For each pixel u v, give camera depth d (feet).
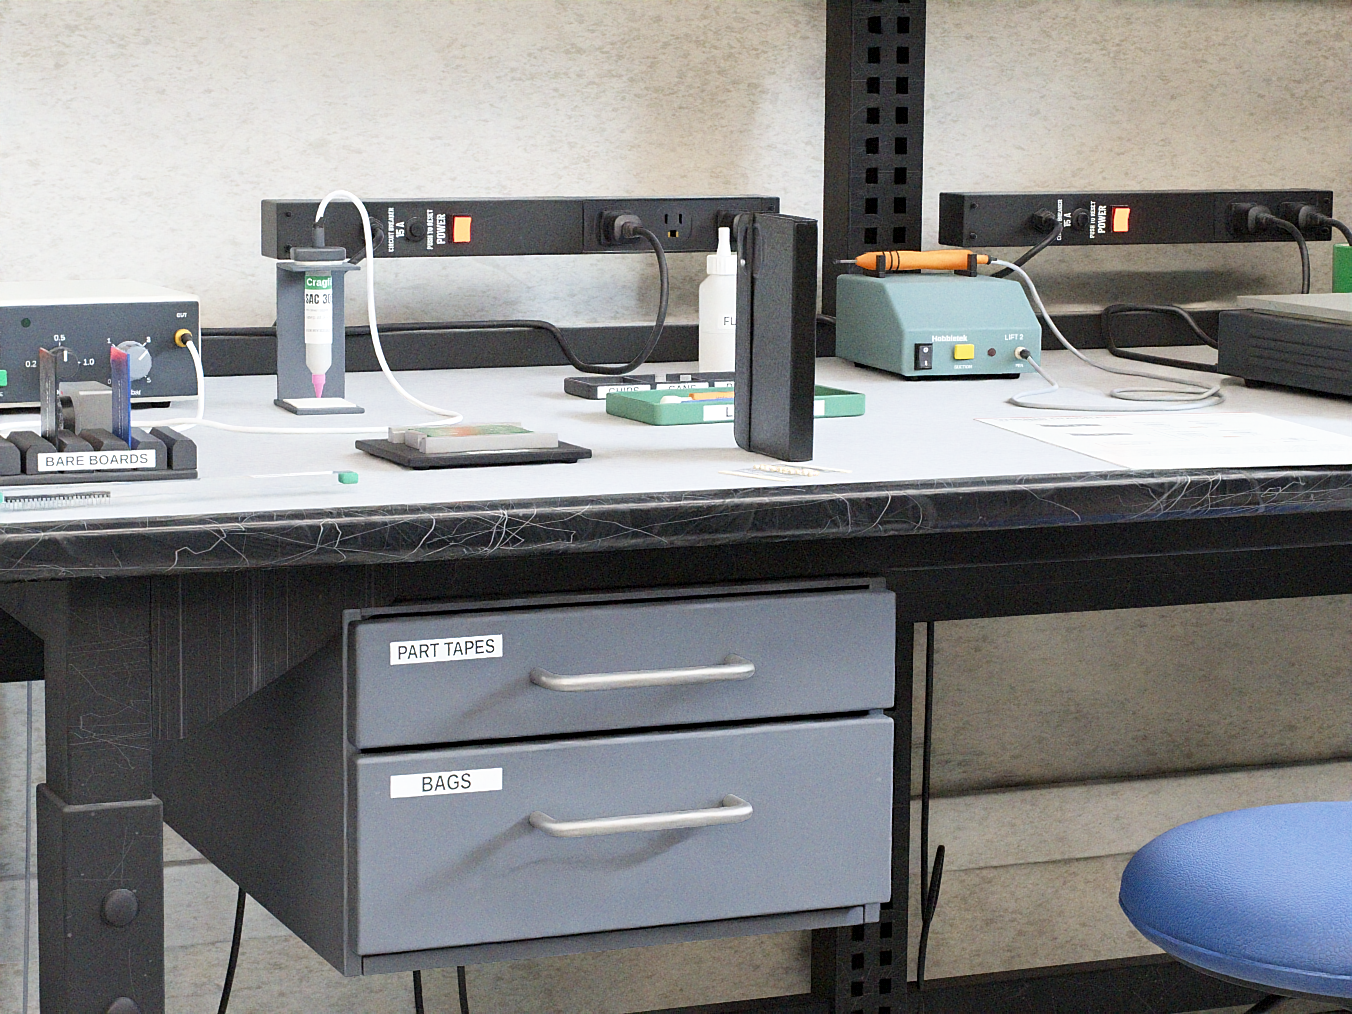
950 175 10.038
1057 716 10.422
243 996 9.502
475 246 8.841
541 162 9.528
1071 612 10.394
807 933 10.178
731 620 6.853
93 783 6.440
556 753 6.740
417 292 9.434
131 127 9.060
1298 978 6.583
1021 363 8.796
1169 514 7.033
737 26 9.709
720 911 6.928
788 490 6.698
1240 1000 10.308
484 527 6.434
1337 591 9.919
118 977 6.492
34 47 8.931
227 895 9.368
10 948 9.146
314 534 6.303
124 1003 6.490
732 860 6.924
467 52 9.401
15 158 8.949
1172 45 10.276
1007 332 8.773
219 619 6.504
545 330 9.018
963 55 10.003
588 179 9.590
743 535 6.653
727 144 9.744
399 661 6.583
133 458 6.693
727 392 7.924
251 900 9.398
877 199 9.452
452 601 6.703
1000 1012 9.980
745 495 6.653
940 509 6.814
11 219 8.966
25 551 6.094
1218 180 10.400
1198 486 7.045
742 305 7.249
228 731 7.408
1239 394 8.516
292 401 7.989
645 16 9.594
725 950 10.077
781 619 6.897
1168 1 10.251
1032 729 10.393
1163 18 10.251
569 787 6.760
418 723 6.616
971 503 6.840
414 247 8.775
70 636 6.386
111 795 6.457
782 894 6.979
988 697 10.318
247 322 9.254
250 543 6.257
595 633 6.739
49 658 6.525
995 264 10.135
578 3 9.510
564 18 9.500
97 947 6.468
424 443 6.944
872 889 7.061
